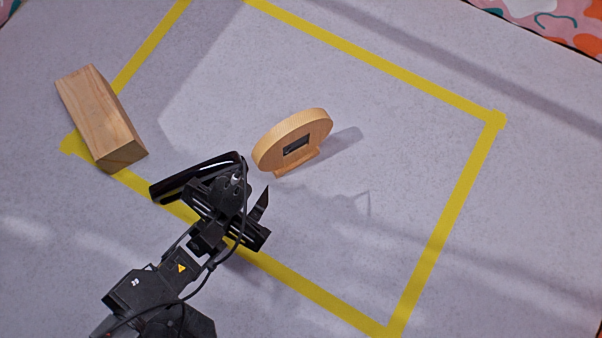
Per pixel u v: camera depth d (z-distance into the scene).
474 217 0.933
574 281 0.891
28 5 1.108
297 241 0.917
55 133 0.995
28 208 0.939
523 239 0.918
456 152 0.981
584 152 0.981
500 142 0.989
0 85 1.035
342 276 0.894
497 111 1.013
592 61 1.056
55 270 0.897
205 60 1.057
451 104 1.019
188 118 1.008
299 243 0.915
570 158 0.976
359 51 1.065
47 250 0.910
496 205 0.942
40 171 0.966
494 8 1.089
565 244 0.915
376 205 0.942
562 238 0.919
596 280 0.892
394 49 1.067
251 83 1.037
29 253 0.908
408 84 1.036
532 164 0.972
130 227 0.926
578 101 1.022
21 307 0.874
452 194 0.949
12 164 0.971
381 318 0.868
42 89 1.031
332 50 1.066
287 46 1.070
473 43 1.073
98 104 0.919
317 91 1.030
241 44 1.072
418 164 0.972
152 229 0.925
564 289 0.886
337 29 1.086
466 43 1.073
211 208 0.700
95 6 1.107
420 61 1.056
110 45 1.070
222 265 0.901
